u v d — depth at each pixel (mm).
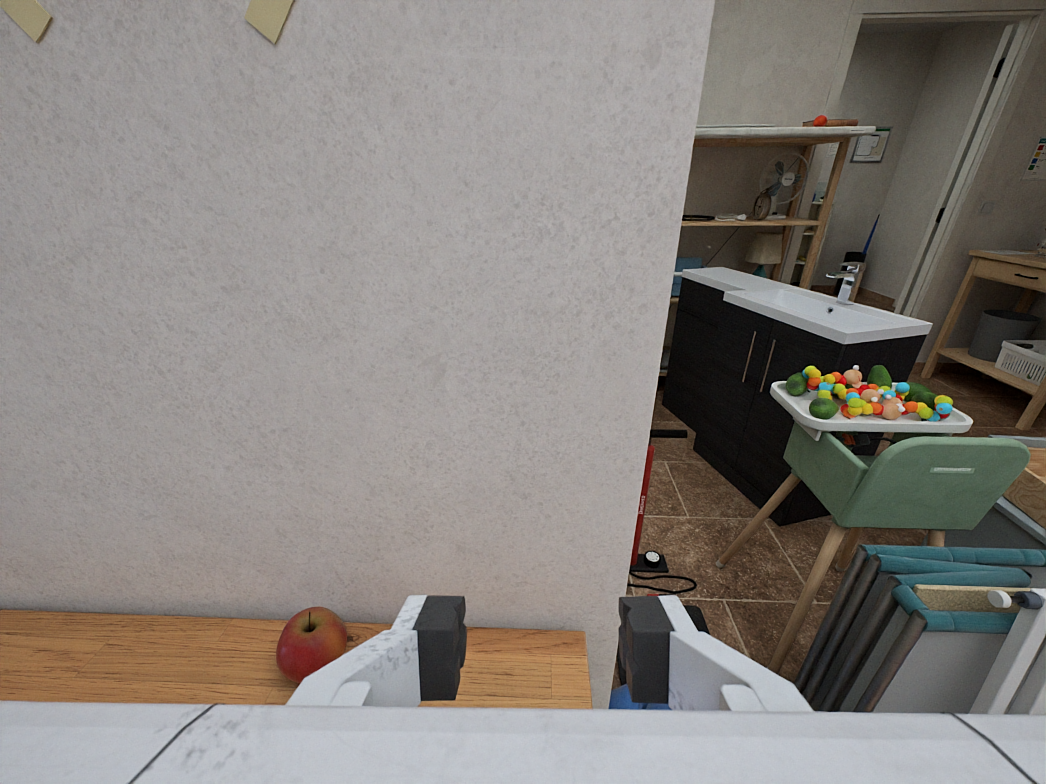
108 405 378
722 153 2627
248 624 472
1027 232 2747
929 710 826
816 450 1164
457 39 252
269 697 405
